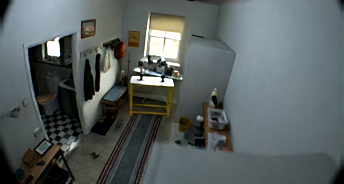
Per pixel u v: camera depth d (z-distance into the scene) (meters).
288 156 0.370
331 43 0.432
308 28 0.596
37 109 1.553
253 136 1.092
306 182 0.273
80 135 2.913
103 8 2.787
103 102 3.451
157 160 0.341
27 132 1.364
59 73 3.331
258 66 1.231
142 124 3.650
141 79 3.660
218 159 0.361
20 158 1.174
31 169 1.171
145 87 4.630
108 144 2.902
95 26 2.664
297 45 0.703
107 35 3.268
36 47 3.109
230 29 2.377
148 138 3.272
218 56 1.986
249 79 1.394
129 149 2.900
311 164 0.329
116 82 4.322
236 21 2.063
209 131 1.667
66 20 1.855
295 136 0.617
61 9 1.672
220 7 3.533
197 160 0.353
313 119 0.514
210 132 1.653
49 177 1.617
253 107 1.208
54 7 1.523
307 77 0.603
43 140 1.615
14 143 1.110
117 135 3.183
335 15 0.383
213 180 0.303
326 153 0.379
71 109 3.169
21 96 1.265
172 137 2.131
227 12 2.722
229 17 2.523
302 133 0.569
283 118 0.763
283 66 0.845
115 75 4.171
